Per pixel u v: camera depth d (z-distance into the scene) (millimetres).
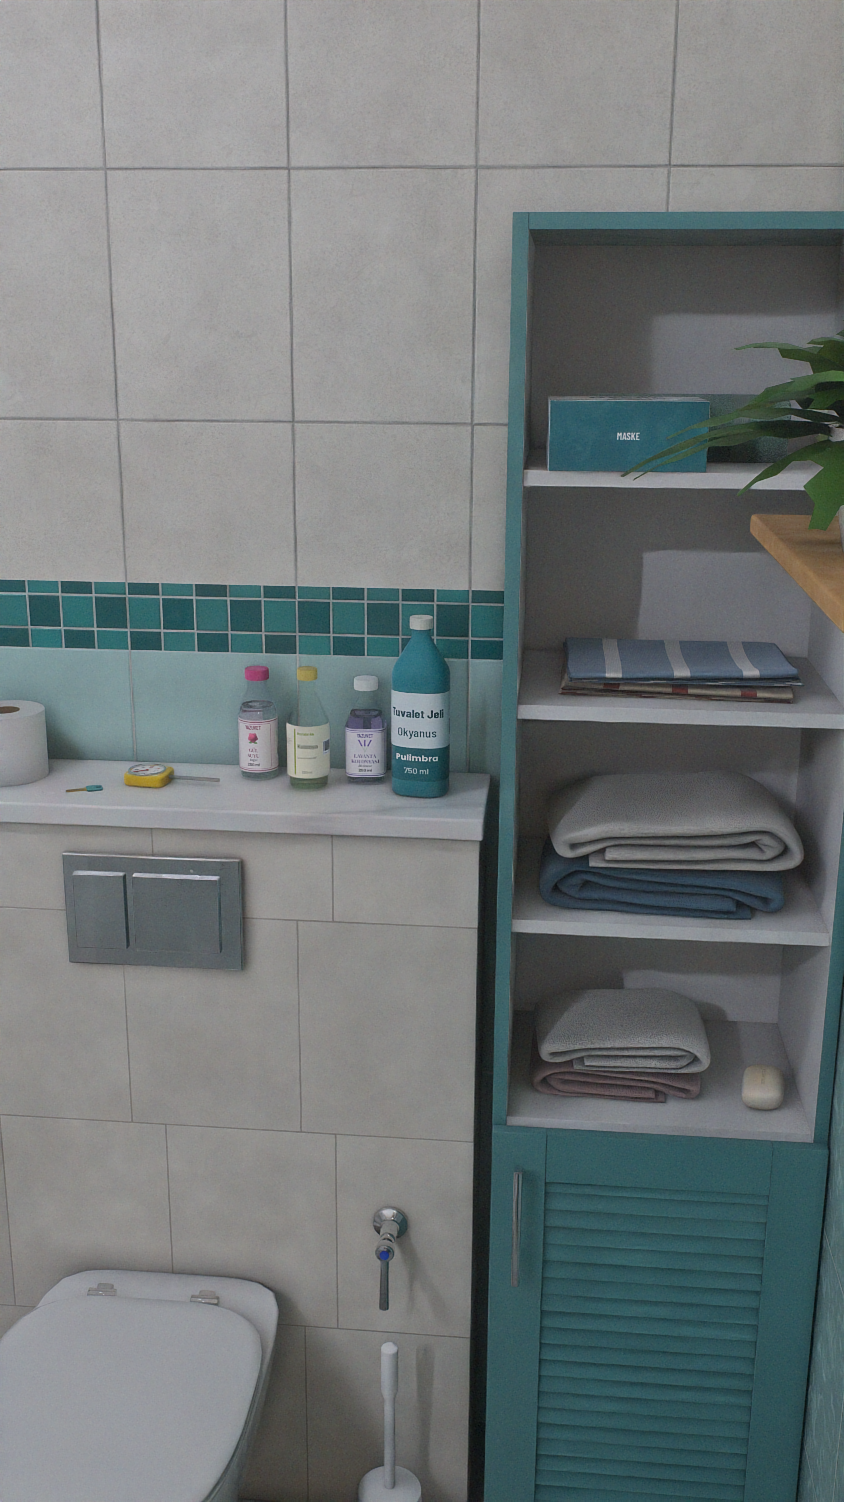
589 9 1815
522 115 1857
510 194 1884
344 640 2071
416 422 1977
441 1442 2192
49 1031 2064
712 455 1752
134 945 1998
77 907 1983
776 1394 1923
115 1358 1900
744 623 1988
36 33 1888
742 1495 1977
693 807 1864
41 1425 1783
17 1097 2099
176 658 2103
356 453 1996
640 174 1862
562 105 1849
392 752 1989
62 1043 2067
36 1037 2068
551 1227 1899
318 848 1946
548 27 1826
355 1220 2099
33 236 1959
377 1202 2088
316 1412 2199
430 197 1895
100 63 1890
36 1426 1782
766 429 1190
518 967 2162
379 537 2025
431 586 2037
